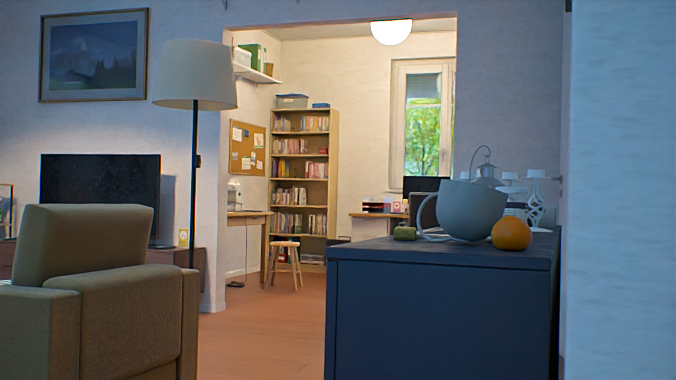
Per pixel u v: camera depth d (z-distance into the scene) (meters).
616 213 0.544
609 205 0.545
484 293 0.919
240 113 7.552
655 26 0.537
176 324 2.554
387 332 0.963
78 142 5.599
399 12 4.728
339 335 0.986
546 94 4.396
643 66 0.539
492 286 0.916
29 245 2.143
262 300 5.805
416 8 4.689
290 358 3.750
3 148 5.854
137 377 2.364
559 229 1.901
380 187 8.112
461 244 1.126
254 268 7.955
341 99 8.296
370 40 8.189
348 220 8.236
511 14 4.479
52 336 1.946
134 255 2.535
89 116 5.568
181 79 2.819
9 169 5.828
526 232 0.993
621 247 0.542
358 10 4.827
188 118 5.264
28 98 5.776
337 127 8.242
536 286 0.898
